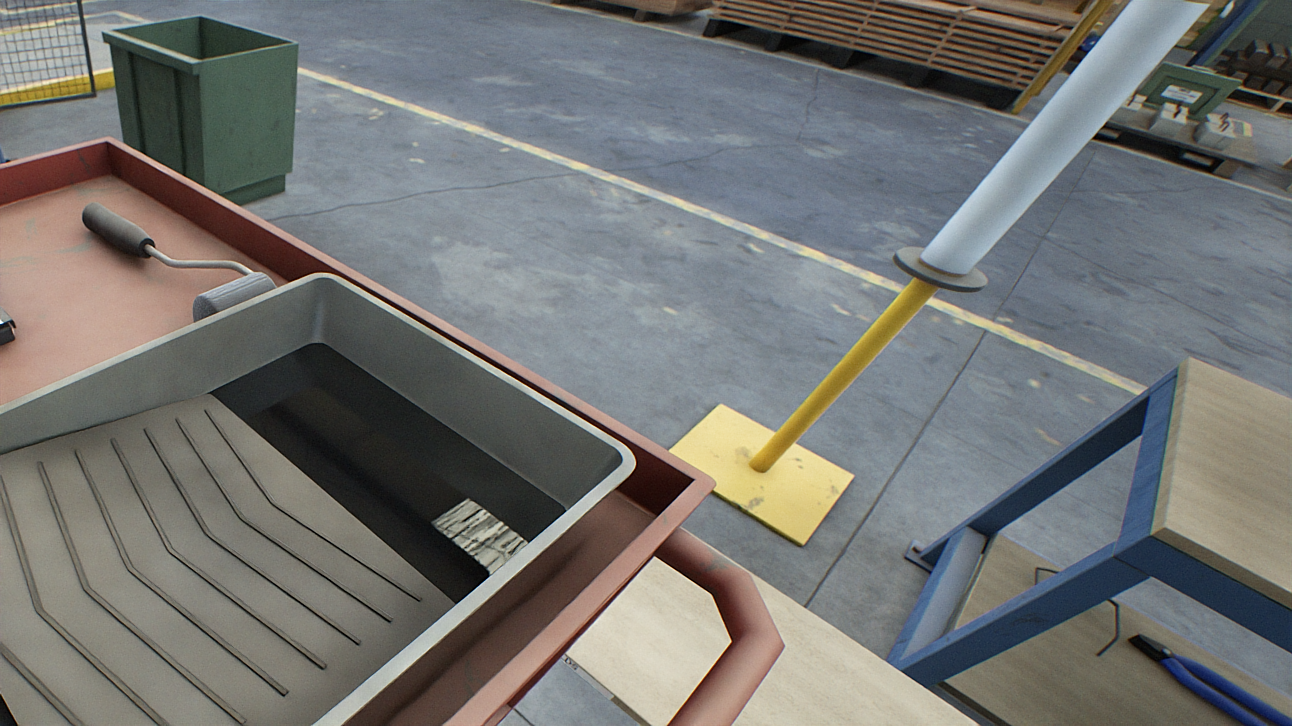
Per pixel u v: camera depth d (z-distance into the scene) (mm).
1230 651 1270
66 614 319
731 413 1783
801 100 4017
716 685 309
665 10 5399
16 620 311
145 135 2643
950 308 2234
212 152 2400
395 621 351
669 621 752
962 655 979
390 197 2782
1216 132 3401
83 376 416
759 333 2089
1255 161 3339
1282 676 1226
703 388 1879
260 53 2258
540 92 3932
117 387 438
